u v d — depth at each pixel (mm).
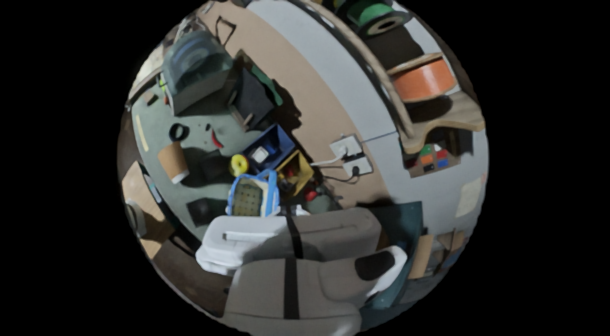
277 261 70
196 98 429
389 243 403
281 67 509
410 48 228
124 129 385
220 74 422
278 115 686
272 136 661
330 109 531
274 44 446
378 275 55
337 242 106
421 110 299
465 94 141
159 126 330
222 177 481
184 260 678
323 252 107
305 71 477
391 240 408
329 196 798
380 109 426
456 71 130
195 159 425
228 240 119
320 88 496
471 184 265
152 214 313
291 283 52
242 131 575
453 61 105
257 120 529
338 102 496
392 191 595
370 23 142
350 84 429
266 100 446
